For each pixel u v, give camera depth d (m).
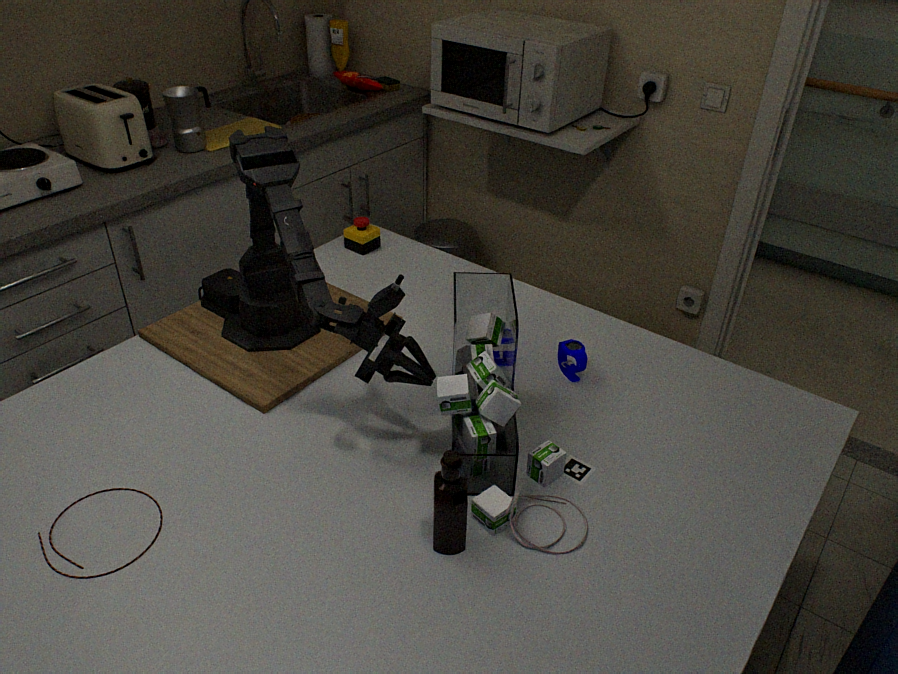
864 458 2.514
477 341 1.309
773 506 1.188
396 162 2.904
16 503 1.147
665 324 2.728
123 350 1.493
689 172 2.413
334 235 2.756
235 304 1.559
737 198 2.343
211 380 1.411
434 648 0.962
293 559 1.074
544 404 1.388
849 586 2.072
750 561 1.095
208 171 2.139
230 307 1.561
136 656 0.940
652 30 2.282
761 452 1.294
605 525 1.145
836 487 2.395
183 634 0.968
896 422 2.679
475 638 0.975
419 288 1.734
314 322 1.166
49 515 1.129
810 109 3.311
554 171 2.724
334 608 1.007
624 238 2.670
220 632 0.972
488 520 1.112
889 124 3.151
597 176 2.624
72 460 1.229
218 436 1.288
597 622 1.001
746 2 2.089
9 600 1.003
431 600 1.022
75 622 0.978
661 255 2.610
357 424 1.325
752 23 2.104
